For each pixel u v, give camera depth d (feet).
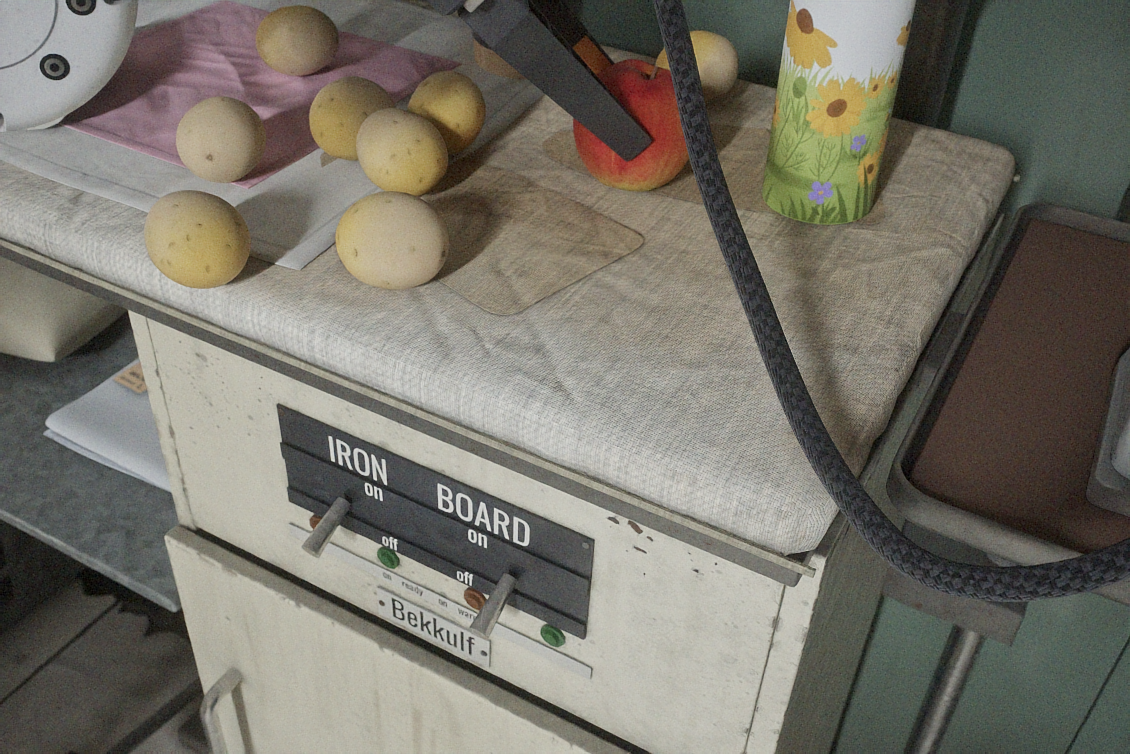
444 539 2.002
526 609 1.981
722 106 2.416
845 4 1.778
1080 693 3.581
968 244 2.020
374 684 2.323
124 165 2.090
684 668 1.869
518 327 1.738
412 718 2.319
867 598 2.688
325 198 2.022
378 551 2.131
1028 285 2.007
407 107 2.119
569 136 2.262
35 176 2.052
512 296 1.798
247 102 2.321
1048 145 2.730
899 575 3.088
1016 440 1.665
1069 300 1.973
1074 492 1.580
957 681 3.402
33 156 2.103
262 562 2.751
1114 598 1.457
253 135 1.973
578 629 1.936
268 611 2.384
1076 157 2.712
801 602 1.650
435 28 2.690
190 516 2.443
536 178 2.123
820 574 1.602
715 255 1.931
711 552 1.573
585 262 1.887
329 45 2.357
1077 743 3.699
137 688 4.763
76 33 1.201
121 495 2.837
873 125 1.910
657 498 1.545
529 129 2.288
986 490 1.576
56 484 2.859
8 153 2.108
